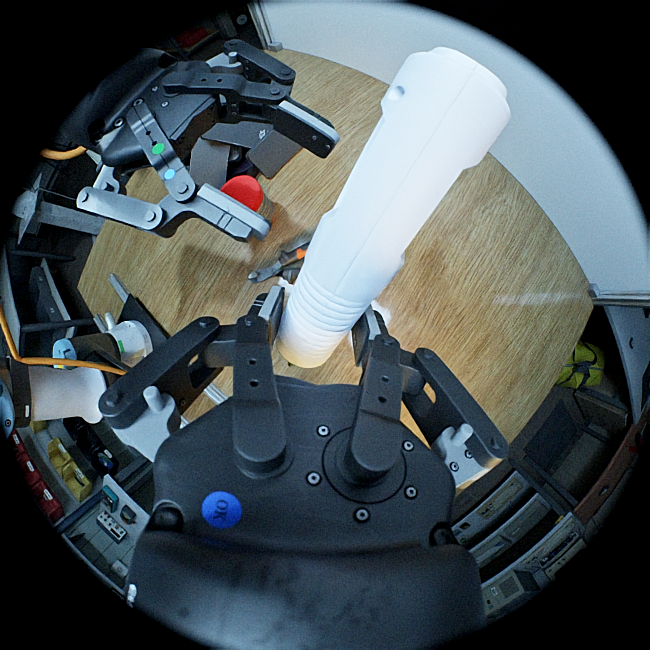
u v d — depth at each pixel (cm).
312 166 39.6
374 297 10.2
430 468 5.4
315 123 9.0
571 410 120.8
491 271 39.5
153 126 6.3
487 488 131.6
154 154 6.8
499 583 58.1
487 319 40.5
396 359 9.1
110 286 45.2
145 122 6.0
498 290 39.8
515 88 17.0
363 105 37.1
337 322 11.0
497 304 40.1
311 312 10.8
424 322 41.5
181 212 8.8
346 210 7.4
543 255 37.9
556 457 125.0
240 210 9.1
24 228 50.8
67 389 16.2
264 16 21.8
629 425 59.7
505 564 92.5
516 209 37.4
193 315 44.2
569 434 122.3
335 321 11.0
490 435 6.4
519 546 96.7
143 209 7.7
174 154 7.3
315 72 36.2
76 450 76.7
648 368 44.5
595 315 111.5
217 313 43.8
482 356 41.3
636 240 16.1
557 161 23.1
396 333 42.0
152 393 5.6
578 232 31.0
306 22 23.1
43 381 12.7
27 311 95.1
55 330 89.4
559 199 29.9
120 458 107.1
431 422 8.6
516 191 36.8
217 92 7.1
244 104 9.1
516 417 42.1
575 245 34.4
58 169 106.2
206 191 8.5
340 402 7.0
